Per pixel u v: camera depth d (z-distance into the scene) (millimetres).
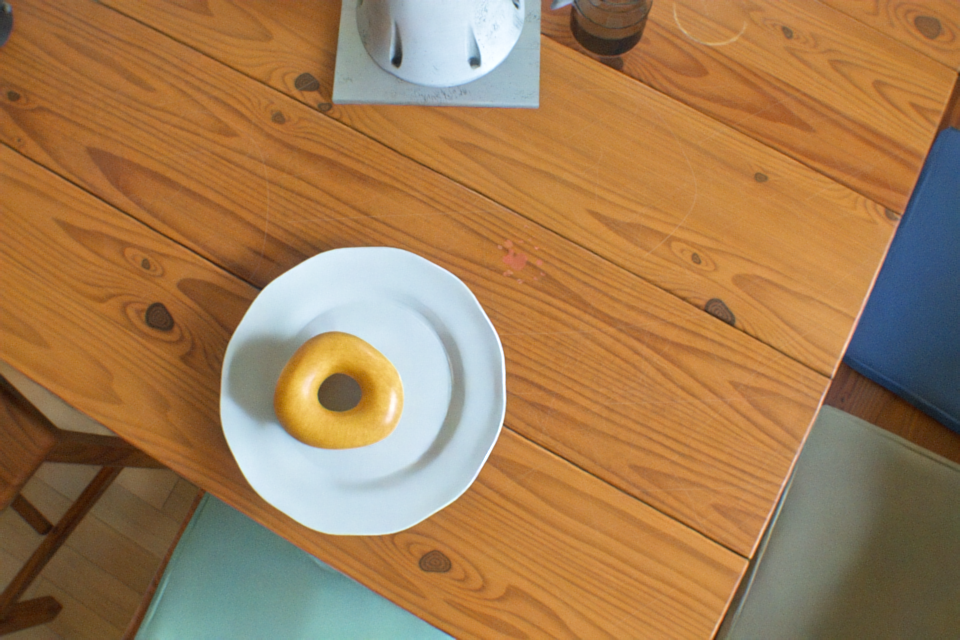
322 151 707
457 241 686
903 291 943
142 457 1226
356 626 870
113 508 1367
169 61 730
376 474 637
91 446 1057
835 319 665
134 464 1216
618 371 659
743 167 696
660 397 654
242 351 650
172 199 700
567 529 633
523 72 711
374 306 667
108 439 1134
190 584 878
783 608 854
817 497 878
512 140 706
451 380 652
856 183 692
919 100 708
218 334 673
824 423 899
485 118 711
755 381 655
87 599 1334
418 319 664
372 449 641
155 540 1354
